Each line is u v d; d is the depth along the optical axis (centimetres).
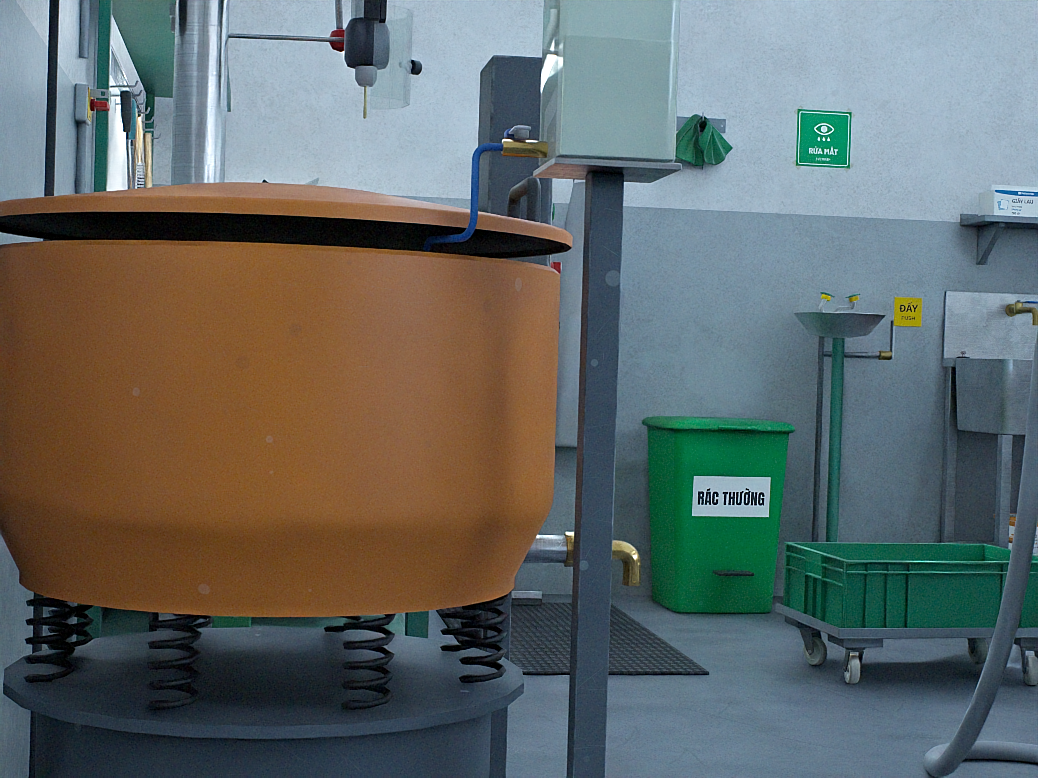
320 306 152.0
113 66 413.6
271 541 152.3
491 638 174.5
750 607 534.8
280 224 199.5
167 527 152.0
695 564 530.1
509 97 209.5
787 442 534.0
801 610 440.9
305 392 151.8
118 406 152.9
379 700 159.6
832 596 420.8
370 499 154.1
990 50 587.6
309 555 153.8
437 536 159.0
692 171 571.1
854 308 581.5
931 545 459.0
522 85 209.7
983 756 340.0
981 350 587.8
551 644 460.0
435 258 156.9
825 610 425.0
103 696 165.2
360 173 552.8
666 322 570.8
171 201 150.0
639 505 570.6
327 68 550.3
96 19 386.0
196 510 151.3
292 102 548.7
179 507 151.5
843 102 579.3
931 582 416.8
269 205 149.7
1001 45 588.2
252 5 545.9
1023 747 339.1
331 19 550.2
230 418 151.0
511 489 166.0
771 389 577.3
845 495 582.5
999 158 589.0
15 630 281.2
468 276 159.5
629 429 569.5
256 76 546.7
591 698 155.9
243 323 150.9
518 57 209.6
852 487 582.8
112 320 153.1
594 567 155.7
